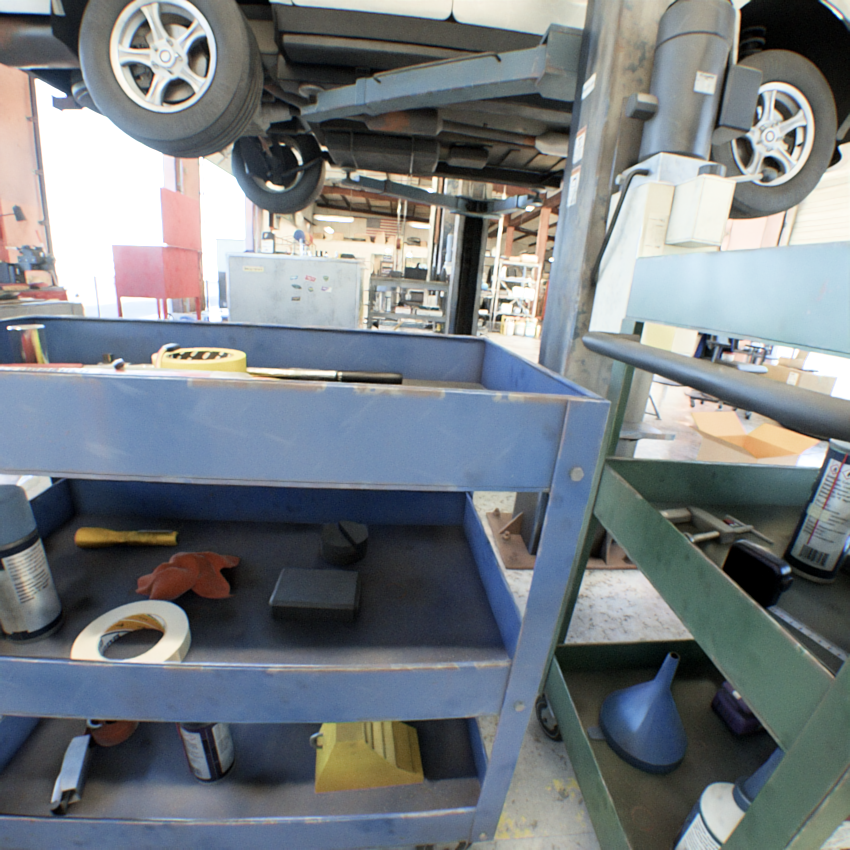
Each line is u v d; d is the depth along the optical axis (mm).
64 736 620
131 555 655
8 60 1617
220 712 413
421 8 1496
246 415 312
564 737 683
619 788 608
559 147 2250
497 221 18123
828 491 484
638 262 558
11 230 4512
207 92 1554
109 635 486
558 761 797
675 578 450
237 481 329
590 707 748
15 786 539
